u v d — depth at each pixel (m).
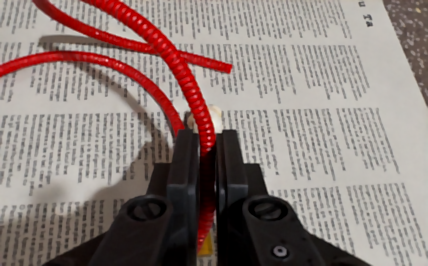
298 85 0.201
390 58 0.220
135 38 0.201
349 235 0.165
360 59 0.216
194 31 0.209
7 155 0.162
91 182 0.161
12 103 0.174
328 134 0.189
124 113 0.179
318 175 0.177
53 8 0.154
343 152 0.185
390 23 0.234
